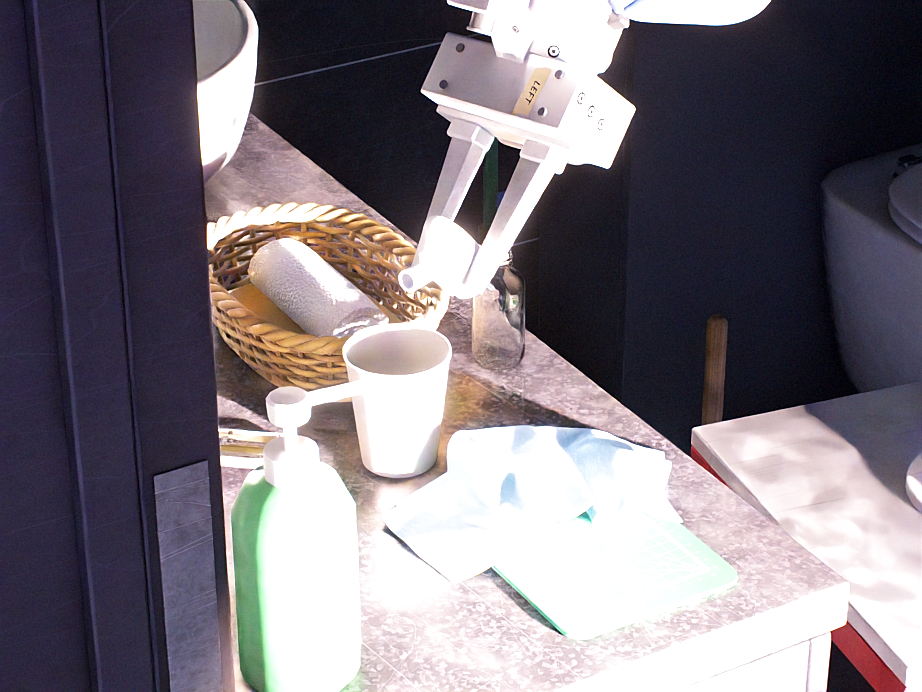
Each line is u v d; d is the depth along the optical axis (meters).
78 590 1.049
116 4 0.938
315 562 1.387
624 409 1.735
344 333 1.754
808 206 3.027
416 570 1.557
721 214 2.955
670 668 1.489
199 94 1.922
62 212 0.951
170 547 1.064
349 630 1.429
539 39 1.505
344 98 2.840
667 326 2.989
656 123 2.838
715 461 1.840
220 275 1.865
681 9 1.559
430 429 1.641
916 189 2.847
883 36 2.969
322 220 1.885
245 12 2.065
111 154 0.953
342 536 1.393
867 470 1.817
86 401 0.995
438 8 2.855
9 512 1.013
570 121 1.478
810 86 2.941
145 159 0.974
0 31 0.917
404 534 1.587
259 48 2.750
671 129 2.854
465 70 1.529
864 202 2.923
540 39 1.505
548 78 1.490
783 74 2.909
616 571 1.550
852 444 1.849
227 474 1.660
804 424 1.876
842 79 2.964
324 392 1.381
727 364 3.073
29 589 1.036
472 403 1.743
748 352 3.083
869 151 3.041
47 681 1.062
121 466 1.018
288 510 1.376
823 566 1.560
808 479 1.806
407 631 1.499
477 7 1.462
